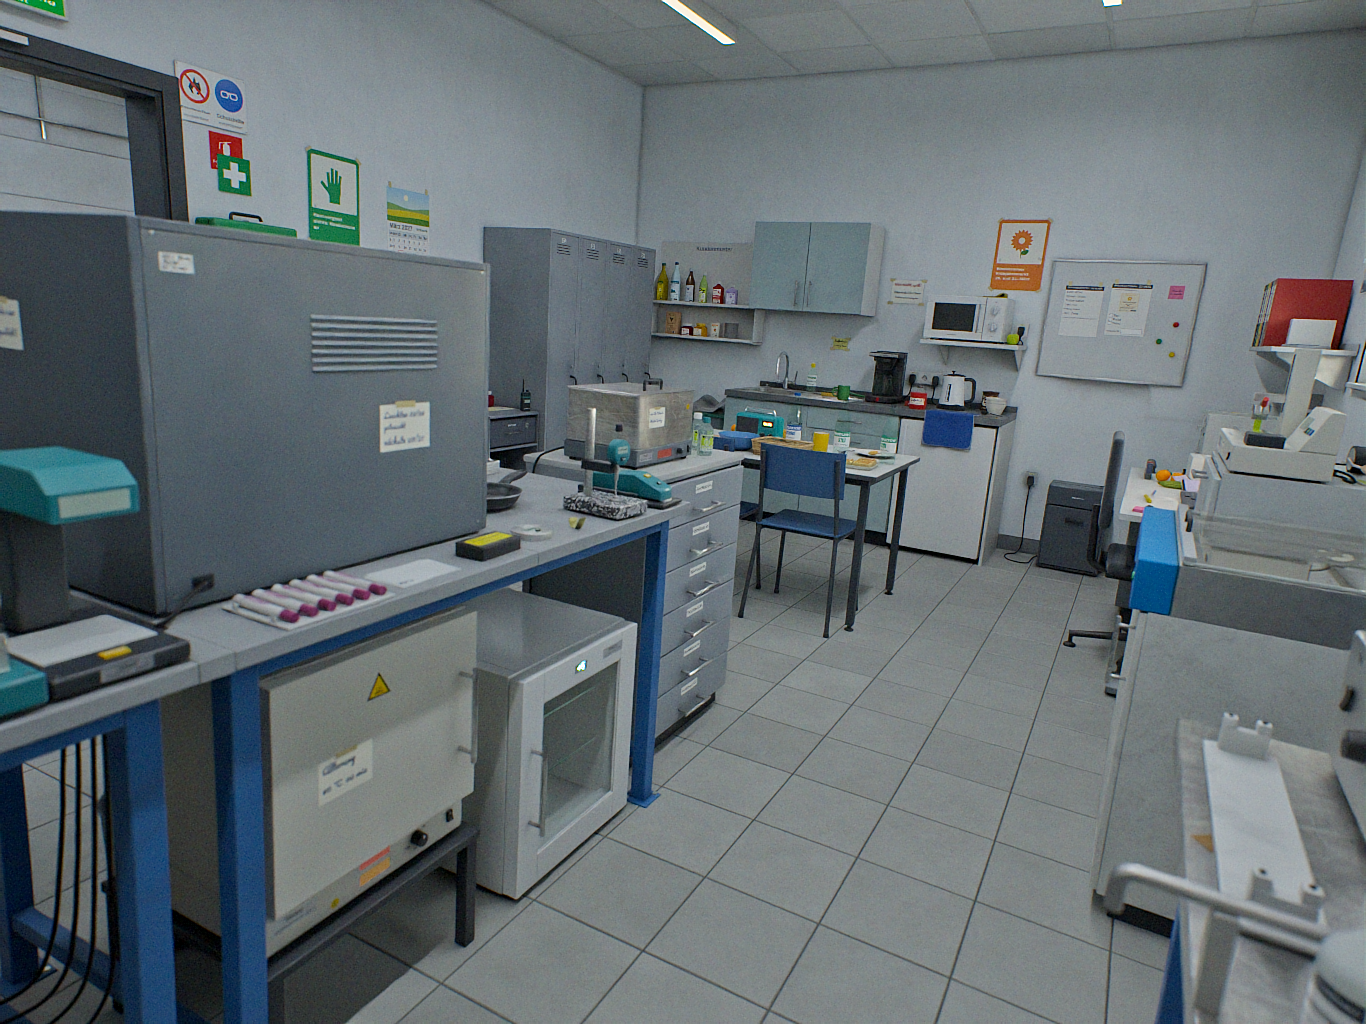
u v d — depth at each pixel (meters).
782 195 6.047
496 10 5.005
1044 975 1.921
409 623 1.608
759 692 3.244
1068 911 2.139
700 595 2.811
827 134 5.834
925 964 1.923
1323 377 3.865
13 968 1.704
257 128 3.861
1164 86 4.913
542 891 2.068
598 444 2.530
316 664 1.412
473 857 1.844
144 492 1.221
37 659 1.038
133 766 1.127
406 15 4.463
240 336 1.298
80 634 1.116
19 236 1.260
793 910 2.062
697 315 6.496
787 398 5.629
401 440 1.607
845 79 5.723
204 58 3.620
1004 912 2.118
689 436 2.737
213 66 3.656
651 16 4.918
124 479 1.065
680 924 1.988
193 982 1.744
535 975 1.811
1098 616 4.450
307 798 1.411
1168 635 1.953
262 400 1.346
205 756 1.416
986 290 5.515
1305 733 1.862
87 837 2.166
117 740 1.122
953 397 5.411
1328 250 4.689
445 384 1.684
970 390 5.657
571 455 2.580
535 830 2.025
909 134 5.587
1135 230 5.083
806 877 2.187
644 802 2.456
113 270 1.170
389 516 1.613
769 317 6.236
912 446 5.310
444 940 1.891
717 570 2.885
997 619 4.290
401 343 1.569
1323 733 1.847
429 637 1.599
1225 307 4.938
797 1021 1.742
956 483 5.220
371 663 1.483
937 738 2.983
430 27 4.609
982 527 5.253
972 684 3.465
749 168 6.130
